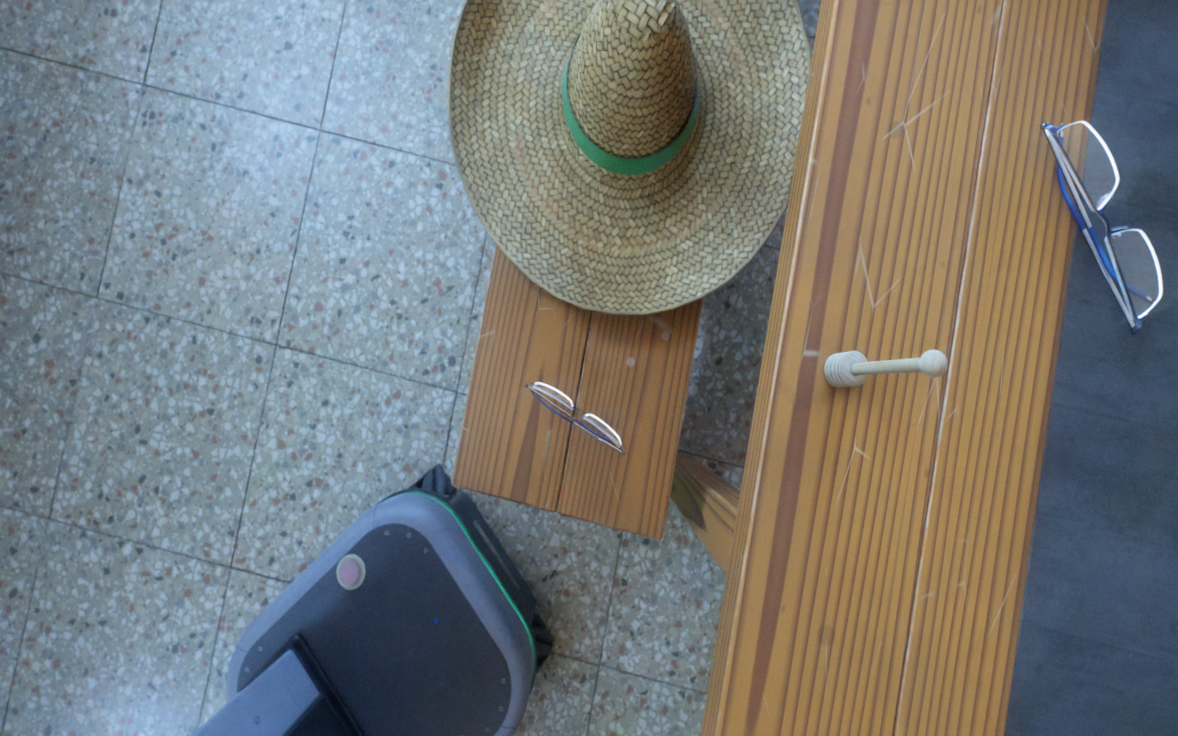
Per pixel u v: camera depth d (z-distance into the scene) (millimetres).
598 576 1098
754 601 369
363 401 1112
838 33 386
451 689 846
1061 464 371
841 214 381
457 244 1126
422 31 1146
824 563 370
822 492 372
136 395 1112
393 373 1115
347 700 845
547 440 662
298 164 1133
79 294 1121
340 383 1114
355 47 1144
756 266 1126
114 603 1093
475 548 940
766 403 381
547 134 677
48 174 1131
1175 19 384
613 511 658
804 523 371
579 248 670
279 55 1143
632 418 663
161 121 1136
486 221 643
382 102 1139
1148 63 383
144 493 1103
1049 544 368
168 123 1136
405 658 848
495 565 966
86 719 1083
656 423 663
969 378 376
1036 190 382
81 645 1090
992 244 380
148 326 1118
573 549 1100
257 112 1138
